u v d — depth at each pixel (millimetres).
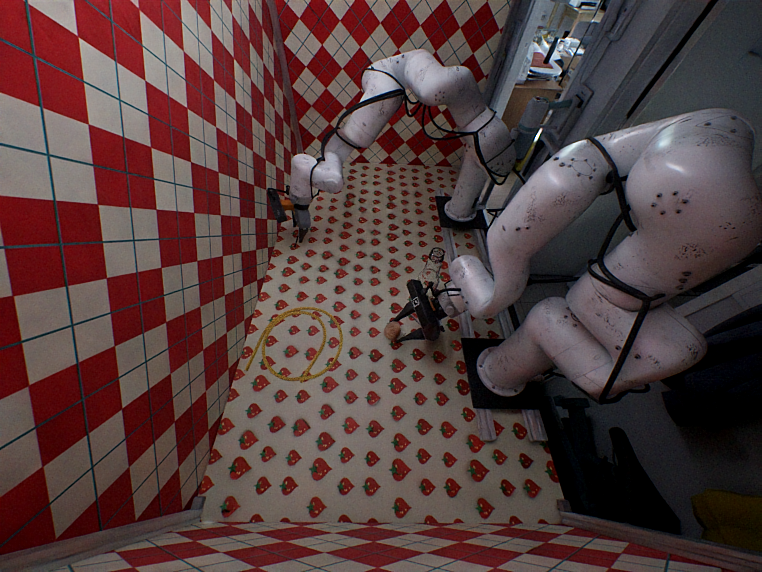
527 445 648
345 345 773
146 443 429
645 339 342
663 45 974
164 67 441
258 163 817
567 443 965
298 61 985
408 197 1172
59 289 301
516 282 468
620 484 842
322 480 592
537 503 585
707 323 781
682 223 253
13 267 262
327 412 671
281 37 925
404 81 714
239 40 680
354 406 681
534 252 430
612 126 1217
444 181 1250
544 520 569
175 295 483
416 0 854
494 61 964
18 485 271
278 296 858
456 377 734
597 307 379
